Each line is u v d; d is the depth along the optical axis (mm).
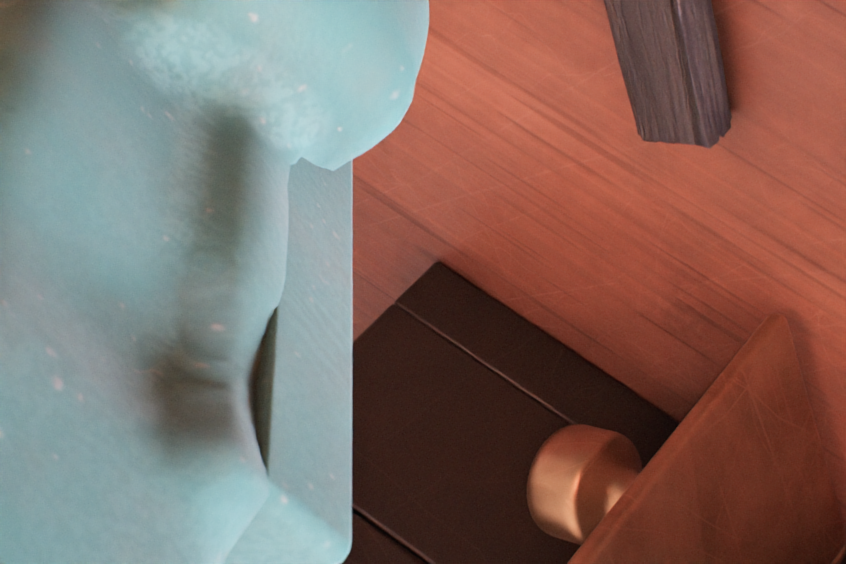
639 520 282
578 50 307
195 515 57
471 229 365
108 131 67
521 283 367
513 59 319
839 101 277
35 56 65
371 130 79
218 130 74
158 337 63
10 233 59
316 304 72
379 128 79
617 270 343
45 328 57
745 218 310
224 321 65
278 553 63
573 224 342
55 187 62
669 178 315
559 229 346
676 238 325
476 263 372
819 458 330
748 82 287
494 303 375
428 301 373
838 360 320
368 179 376
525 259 360
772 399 311
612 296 350
